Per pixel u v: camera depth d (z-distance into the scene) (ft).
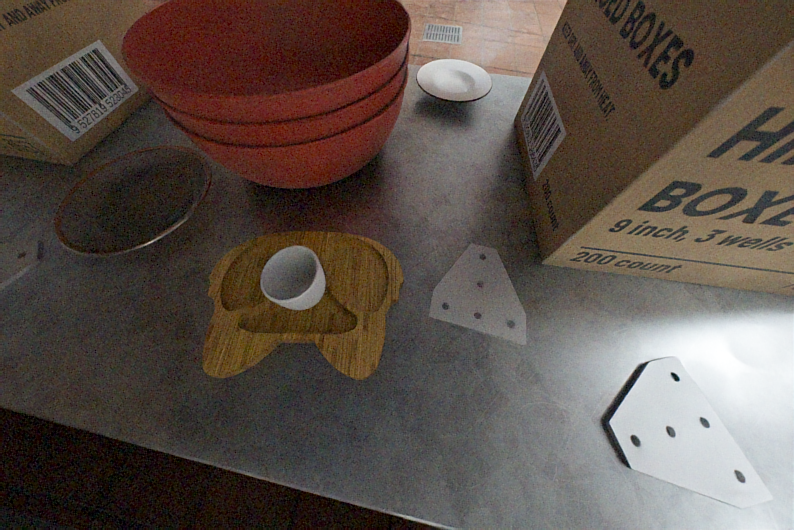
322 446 0.774
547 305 1.007
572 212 0.926
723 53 0.509
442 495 0.721
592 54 0.914
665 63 0.630
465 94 1.617
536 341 0.937
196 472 1.367
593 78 0.894
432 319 0.974
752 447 0.785
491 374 0.880
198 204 1.164
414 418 0.813
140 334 0.933
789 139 0.540
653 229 0.823
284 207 1.242
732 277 0.982
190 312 0.977
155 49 1.028
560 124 1.071
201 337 0.931
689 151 0.592
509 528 0.689
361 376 0.828
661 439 0.776
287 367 0.883
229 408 0.821
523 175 1.373
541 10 4.735
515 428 0.803
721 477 0.733
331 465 0.752
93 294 1.008
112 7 1.425
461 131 1.560
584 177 0.882
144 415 0.809
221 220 1.198
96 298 1.000
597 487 0.734
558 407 0.833
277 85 1.451
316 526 1.268
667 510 0.711
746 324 0.978
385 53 1.302
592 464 0.760
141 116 1.599
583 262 1.039
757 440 0.794
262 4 1.329
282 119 0.798
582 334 0.952
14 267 1.041
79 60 1.328
